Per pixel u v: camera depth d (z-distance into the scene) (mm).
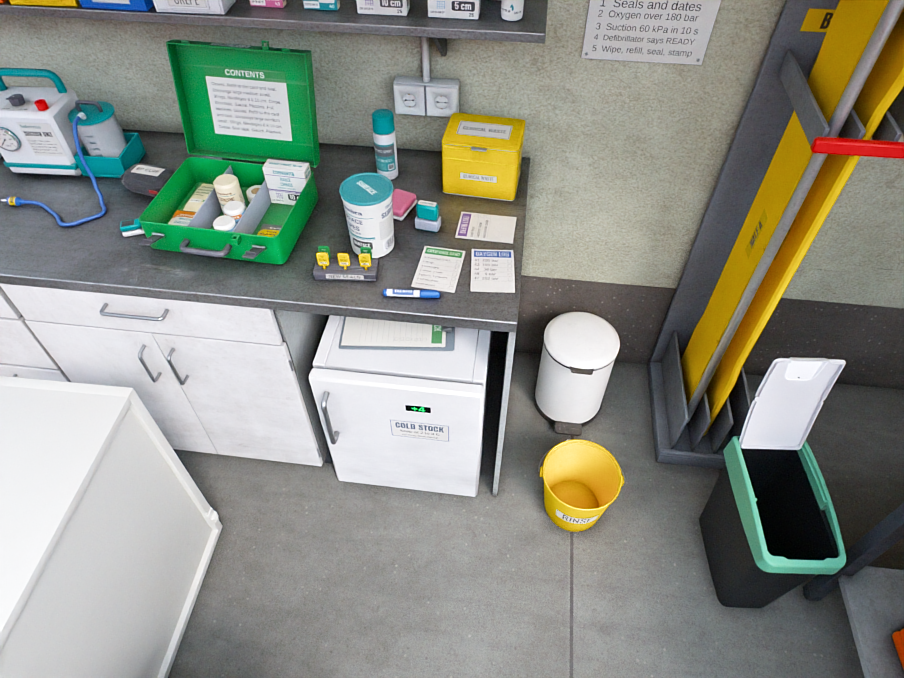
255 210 1609
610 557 1973
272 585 1921
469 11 1376
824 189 1465
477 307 1446
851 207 1832
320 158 1844
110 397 1454
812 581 1844
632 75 1627
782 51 1506
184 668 1772
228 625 1846
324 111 1823
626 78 1635
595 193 1912
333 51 1684
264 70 1566
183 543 1823
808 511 1693
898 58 1220
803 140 1442
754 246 1674
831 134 1313
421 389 1644
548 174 1883
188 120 1672
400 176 1783
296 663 1778
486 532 2028
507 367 1578
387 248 1553
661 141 1755
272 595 1902
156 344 1672
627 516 2061
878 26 1156
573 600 1888
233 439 2011
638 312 2266
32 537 1235
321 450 2038
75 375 1844
